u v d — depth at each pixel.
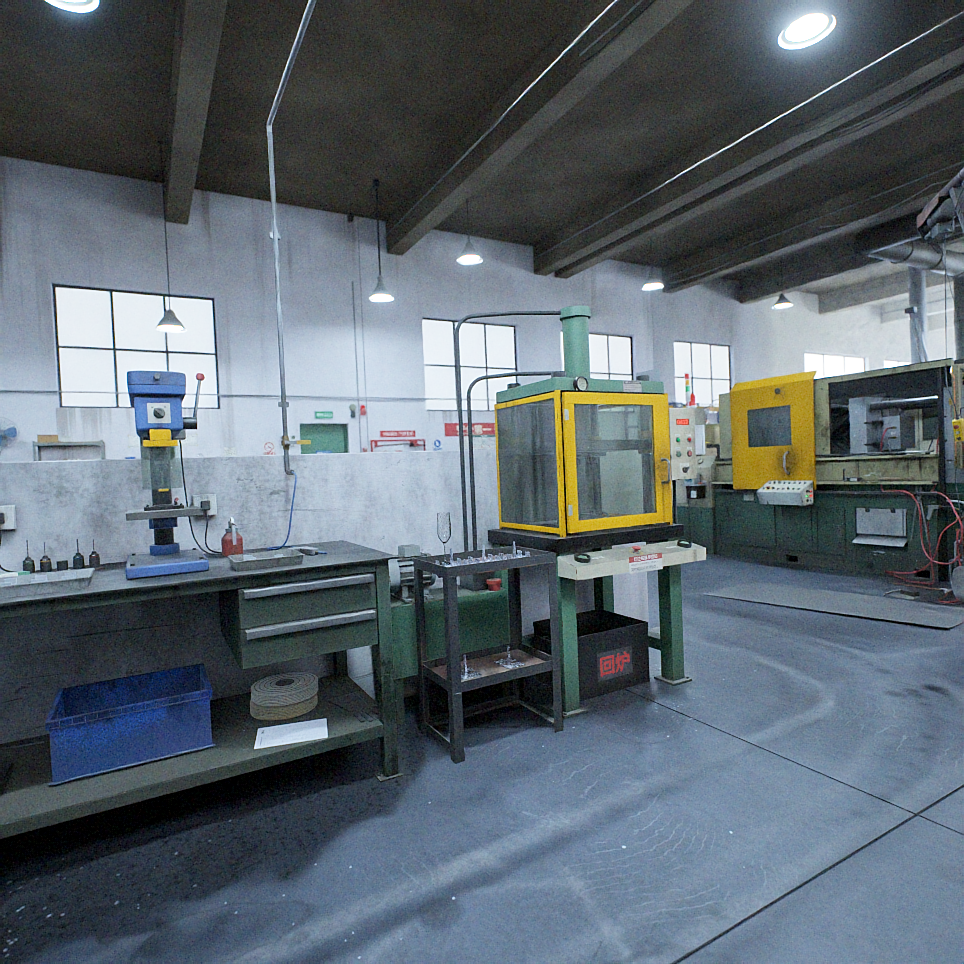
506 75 7.863
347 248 11.880
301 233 11.445
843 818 1.818
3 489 2.181
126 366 10.175
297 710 2.260
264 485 2.621
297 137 9.092
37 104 8.038
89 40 6.921
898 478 5.129
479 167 8.935
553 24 6.989
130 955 1.410
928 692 2.727
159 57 7.249
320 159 9.756
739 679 2.987
